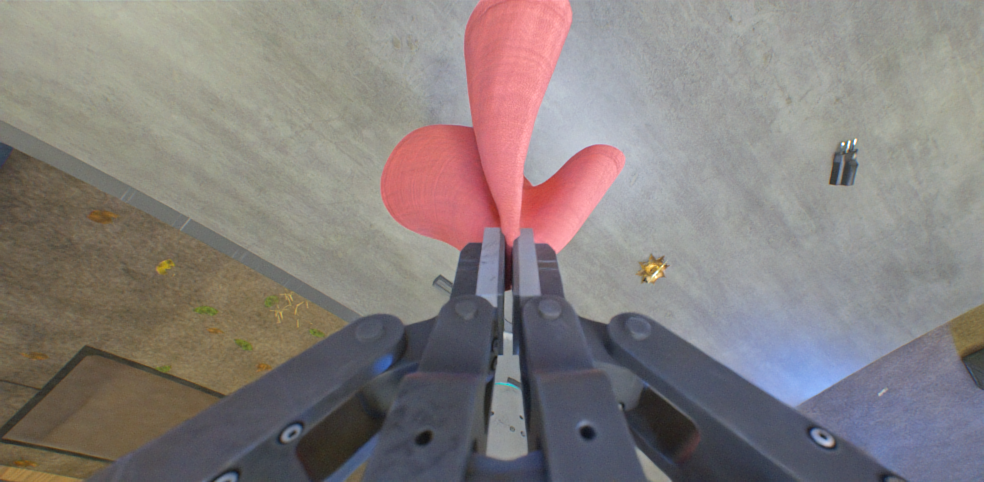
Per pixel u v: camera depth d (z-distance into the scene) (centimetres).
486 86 12.7
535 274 8.9
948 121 62.0
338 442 6.9
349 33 46.3
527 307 7.6
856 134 60.9
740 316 75.9
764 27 52.0
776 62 54.3
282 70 47.2
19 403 143.4
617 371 7.0
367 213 56.5
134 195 52.1
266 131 50.0
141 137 49.0
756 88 55.5
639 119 55.2
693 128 56.9
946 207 69.5
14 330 131.3
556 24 12.8
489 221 13.7
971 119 62.4
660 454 7.0
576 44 49.7
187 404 152.3
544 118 53.4
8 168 110.9
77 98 46.8
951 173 66.5
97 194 115.5
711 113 56.3
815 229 68.3
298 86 48.1
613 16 48.9
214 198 53.0
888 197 67.1
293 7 44.7
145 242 122.9
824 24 53.0
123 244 122.5
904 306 79.8
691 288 71.0
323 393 5.7
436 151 19.9
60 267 123.8
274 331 143.2
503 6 13.2
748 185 62.6
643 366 6.5
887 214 68.7
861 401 208.5
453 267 62.5
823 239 69.6
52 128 47.9
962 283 78.4
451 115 51.7
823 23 52.9
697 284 70.8
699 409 5.8
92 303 130.0
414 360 6.9
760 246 68.6
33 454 153.8
